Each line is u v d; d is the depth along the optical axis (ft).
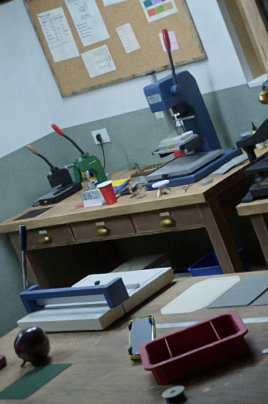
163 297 11.016
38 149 20.193
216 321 9.179
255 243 18.543
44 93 20.362
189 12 17.328
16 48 20.102
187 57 17.741
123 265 18.780
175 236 19.718
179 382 8.613
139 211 16.652
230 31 17.095
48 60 19.835
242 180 16.583
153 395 8.543
